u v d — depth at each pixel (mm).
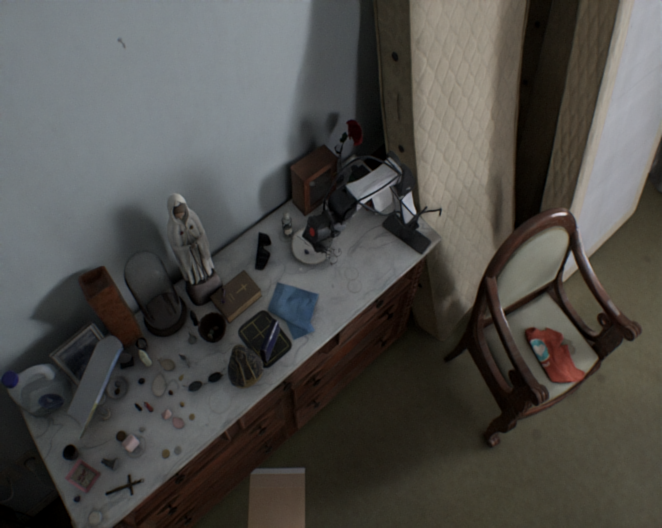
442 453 2394
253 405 1687
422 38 1604
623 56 1903
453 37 1707
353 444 2414
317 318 1834
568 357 2188
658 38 2039
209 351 1769
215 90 1484
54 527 2190
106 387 1699
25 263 1378
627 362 2618
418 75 1689
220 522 2237
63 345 1559
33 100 1119
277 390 1888
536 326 2262
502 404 2160
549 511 2262
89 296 1515
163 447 1606
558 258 2137
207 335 1791
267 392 1706
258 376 1702
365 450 2401
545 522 2238
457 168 2113
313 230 1542
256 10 1404
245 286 1847
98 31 1128
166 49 1284
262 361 1750
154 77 1311
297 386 1970
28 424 1631
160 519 1891
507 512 2262
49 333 1612
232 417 1657
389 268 1939
